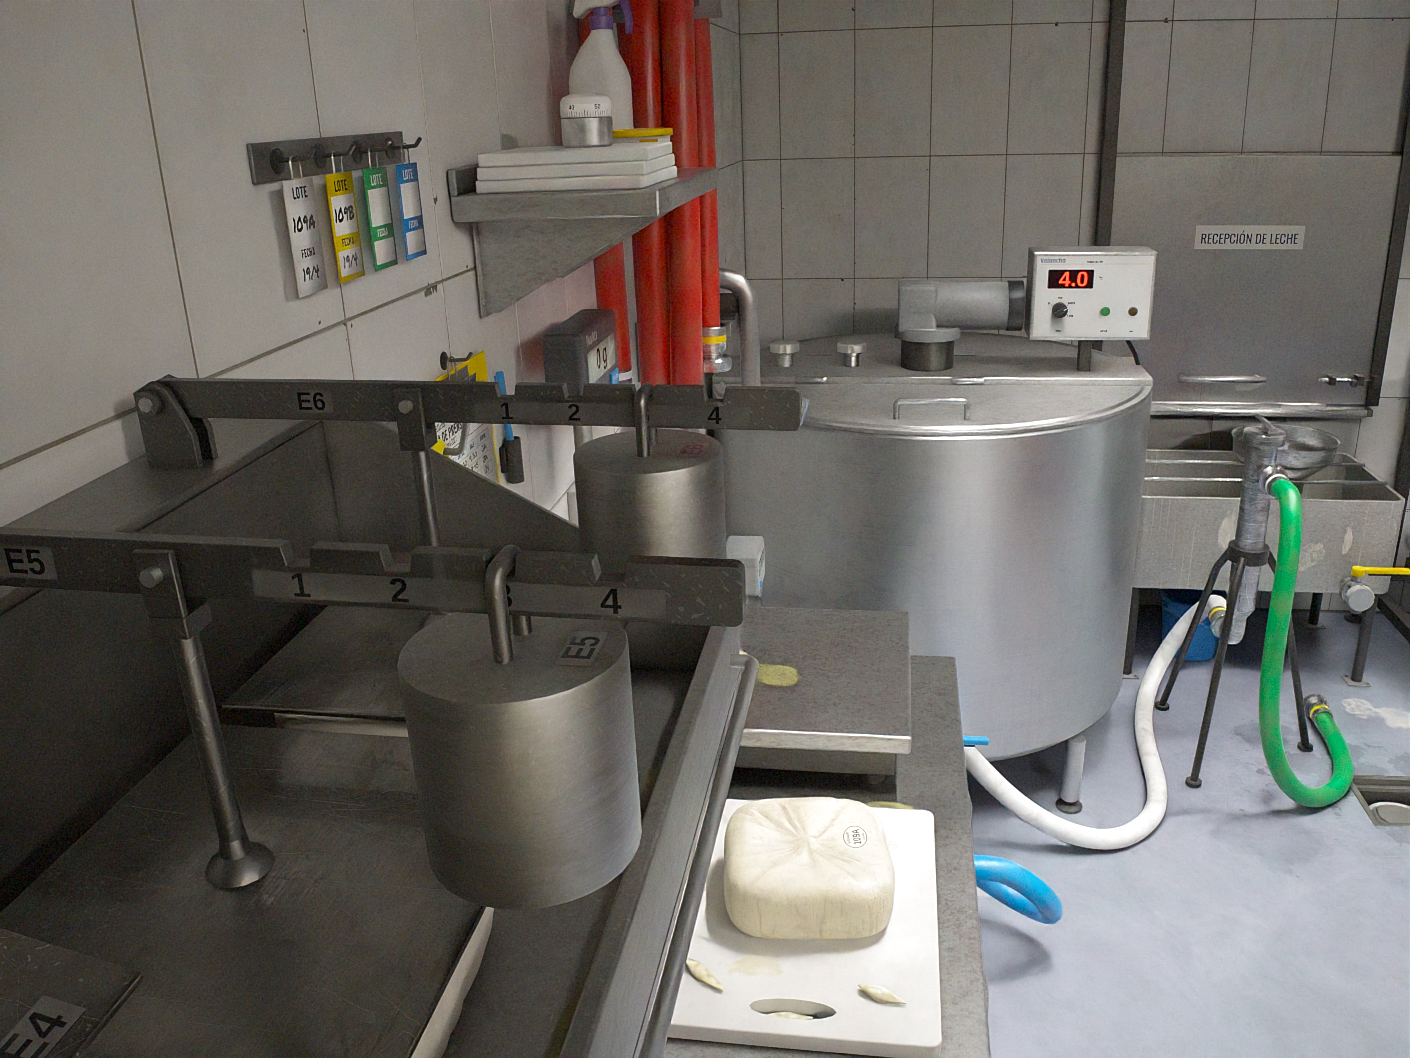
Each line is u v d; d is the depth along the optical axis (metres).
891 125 3.625
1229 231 3.532
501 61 1.454
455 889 0.448
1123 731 3.277
